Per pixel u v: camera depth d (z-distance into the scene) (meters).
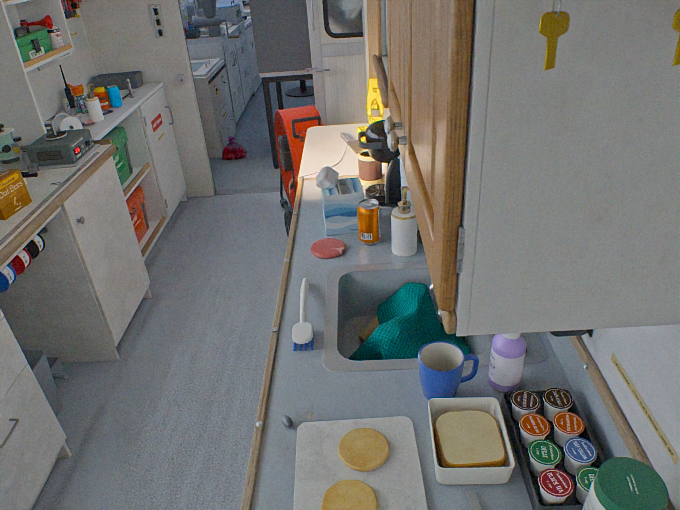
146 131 3.250
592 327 0.559
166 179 3.556
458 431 0.881
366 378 1.060
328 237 1.556
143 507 1.837
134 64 3.539
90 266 2.255
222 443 2.060
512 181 0.470
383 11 1.585
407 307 1.322
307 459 0.893
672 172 0.462
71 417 2.220
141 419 2.190
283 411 1.001
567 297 0.538
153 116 3.365
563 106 0.433
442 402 0.940
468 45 0.413
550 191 0.475
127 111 2.971
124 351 2.569
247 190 4.093
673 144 0.448
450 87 0.432
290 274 1.402
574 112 0.435
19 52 2.324
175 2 3.327
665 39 0.402
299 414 0.992
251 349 2.524
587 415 0.930
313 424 0.957
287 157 3.336
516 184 0.472
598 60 0.412
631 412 0.781
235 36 5.055
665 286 0.529
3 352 1.661
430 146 0.561
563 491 0.766
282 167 3.738
